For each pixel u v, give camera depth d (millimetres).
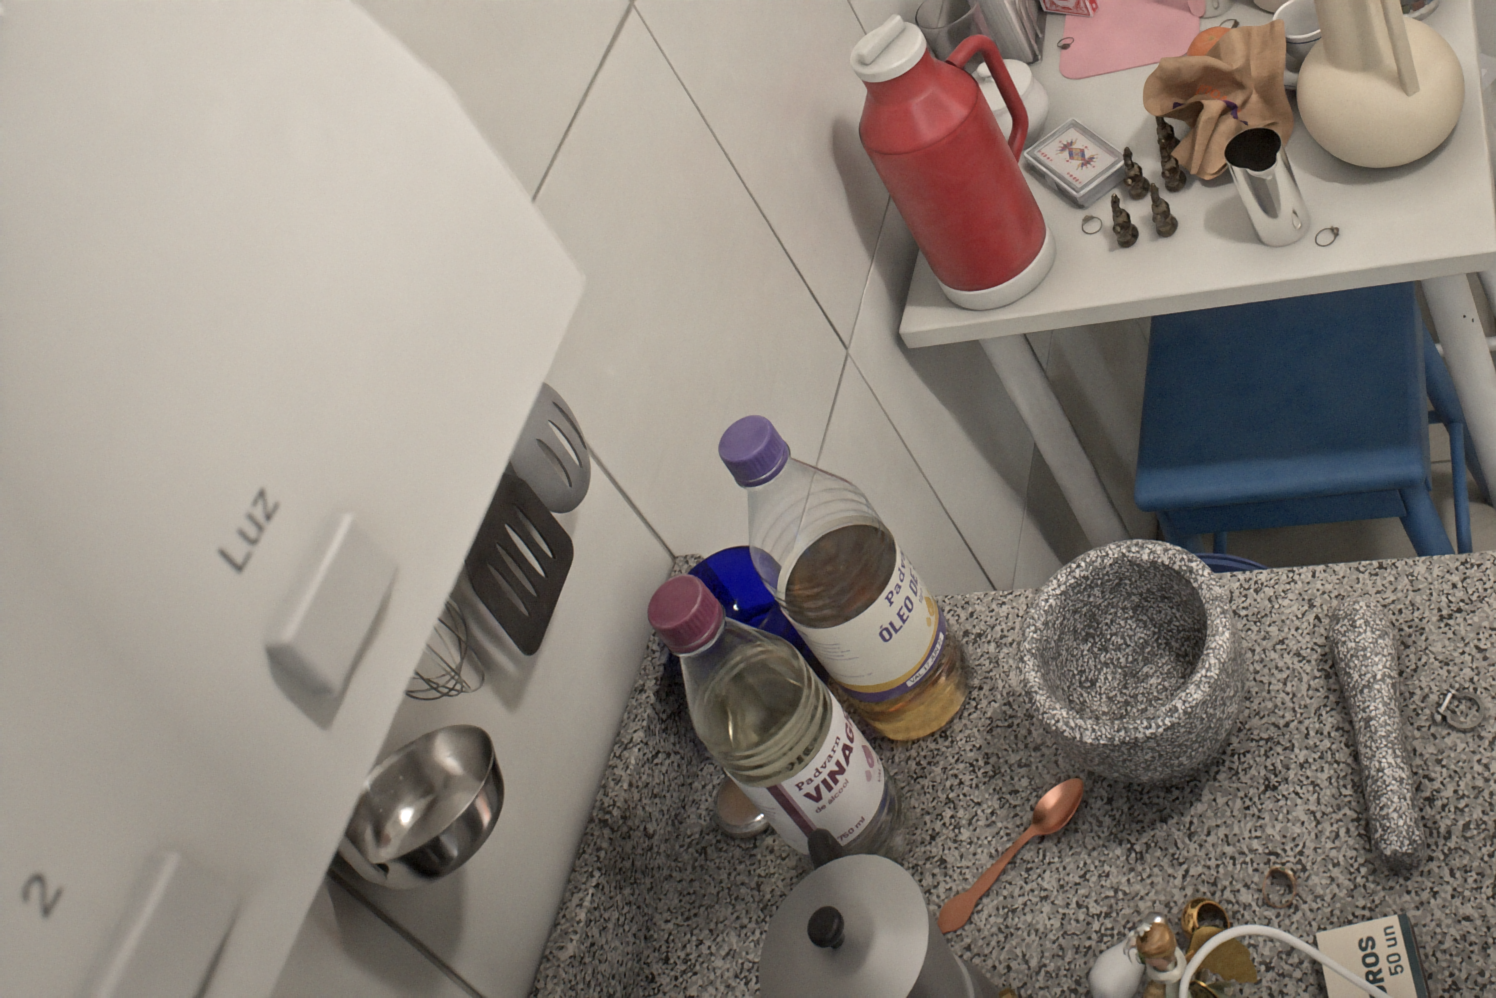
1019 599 1137
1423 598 1030
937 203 1477
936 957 822
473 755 898
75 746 207
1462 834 915
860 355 1517
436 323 282
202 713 224
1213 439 1728
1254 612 1065
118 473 223
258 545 238
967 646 1123
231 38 265
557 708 1039
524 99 1129
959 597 1156
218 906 216
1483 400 1569
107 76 245
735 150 1380
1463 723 962
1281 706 1010
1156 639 1042
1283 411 1723
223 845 223
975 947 964
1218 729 955
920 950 809
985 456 1735
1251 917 921
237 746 228
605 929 1006
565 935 985
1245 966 848
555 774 1026
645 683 1106
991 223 1500
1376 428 1666
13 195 227
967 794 1040
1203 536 2186
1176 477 1708
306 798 237
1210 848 959
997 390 1800
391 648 258
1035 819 1006
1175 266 1511
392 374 270
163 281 239
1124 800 1000
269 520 240
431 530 271
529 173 1118
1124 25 1815
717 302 1306
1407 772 930
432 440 275
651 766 1078
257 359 246
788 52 1503
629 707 1096
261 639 236
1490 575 1026
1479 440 1609
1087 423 2047
